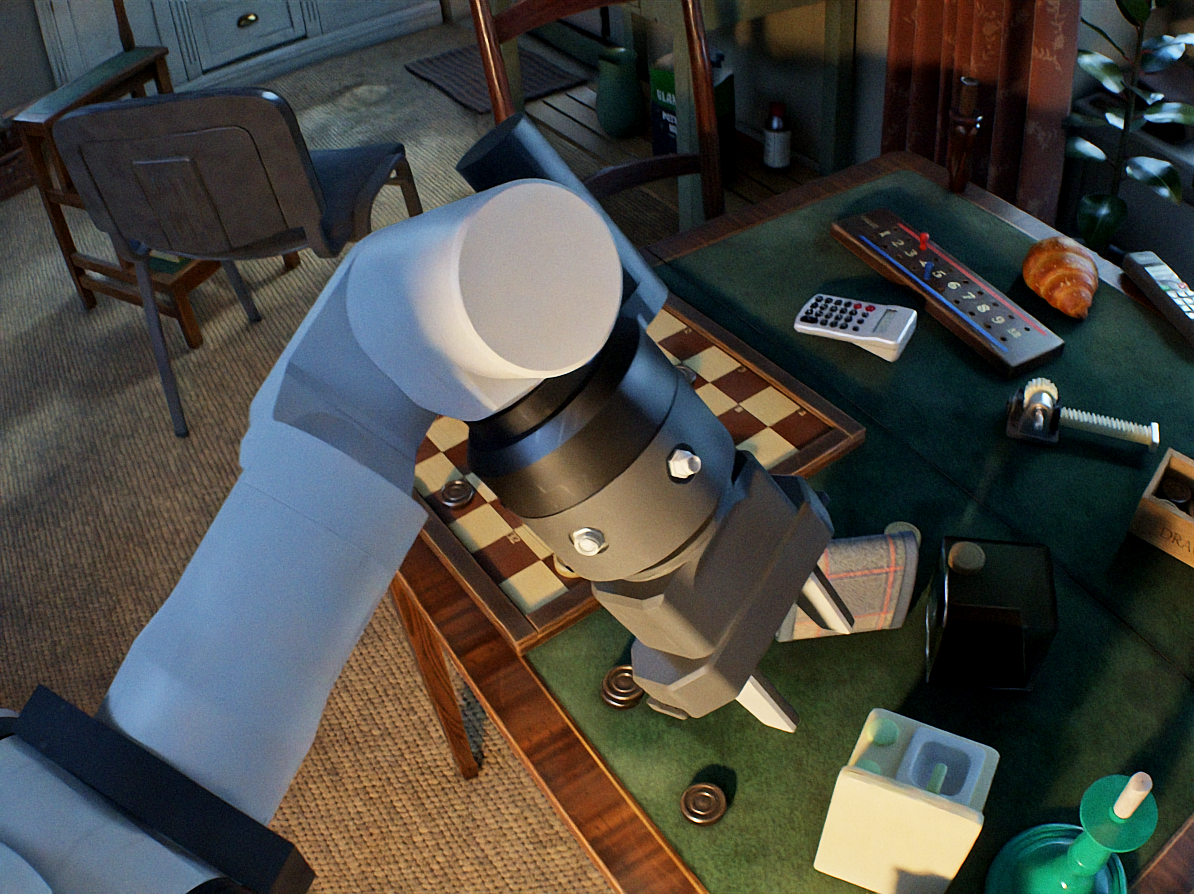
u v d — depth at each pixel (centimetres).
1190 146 188.3
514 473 37.2
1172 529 73.8
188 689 29.7
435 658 123.8
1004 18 155.3
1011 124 171.1
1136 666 67.9
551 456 36.4
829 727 67.4
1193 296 96.9
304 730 32.2
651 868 60.9
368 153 190.7
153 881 26.0
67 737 28.8
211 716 29.7
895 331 94.8
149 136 146.0
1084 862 50.3
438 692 128.2
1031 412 84.0
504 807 141.6
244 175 153.2
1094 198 176.6
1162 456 83.5
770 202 119.0
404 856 136.4
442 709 130.9
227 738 29.8
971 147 114.3
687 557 40.8
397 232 36.1
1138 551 75.9
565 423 36.3
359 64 359.9
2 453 209.1
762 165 232.7
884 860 54.8
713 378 93.8
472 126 307.4
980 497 81.8
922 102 184.9
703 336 98.6
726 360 95.6
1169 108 164.2
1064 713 65.9
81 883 25.0
